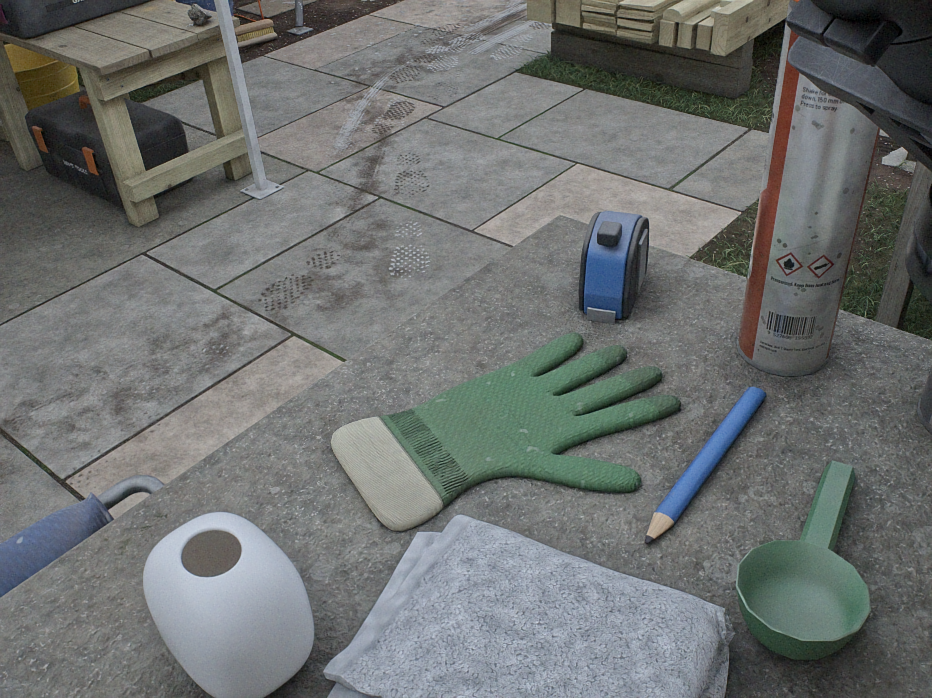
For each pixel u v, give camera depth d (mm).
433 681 432
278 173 2689
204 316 2113
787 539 527
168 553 443
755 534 531
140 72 2267
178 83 3346
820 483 544
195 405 1859
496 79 3176
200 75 2634
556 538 538
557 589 470
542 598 465
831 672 458
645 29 2846
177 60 2332
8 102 2689
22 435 1815
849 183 552
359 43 3567
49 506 1655
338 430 614
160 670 483
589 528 542
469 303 738
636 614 451
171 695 470
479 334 704
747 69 2902
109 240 2429
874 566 508
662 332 691
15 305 2201
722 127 2754
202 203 2566
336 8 3957
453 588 477
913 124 235
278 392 1876
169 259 2329
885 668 458
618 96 3010
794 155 550
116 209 2569
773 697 449
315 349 1987
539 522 548
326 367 1933
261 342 2017
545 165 2627
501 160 2670
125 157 2369
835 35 209
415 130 2878
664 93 2981
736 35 2747
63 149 2604
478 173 2613
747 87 2952
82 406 1877
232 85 2539
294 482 588
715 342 678
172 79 2747
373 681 444
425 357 685
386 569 527
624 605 456
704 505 551
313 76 3310
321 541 547
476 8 3831
